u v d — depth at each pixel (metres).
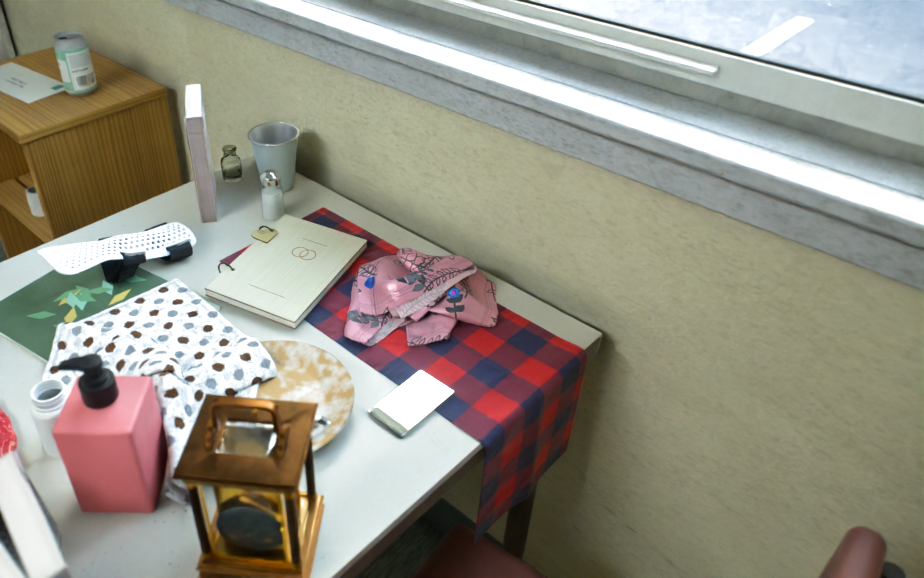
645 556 1.174
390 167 1.218
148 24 1.590
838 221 0.739
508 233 1.090
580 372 0.970
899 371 0.772
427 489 0.795
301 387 0.908
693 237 0.877
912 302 0.735
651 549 1.157
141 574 0.718
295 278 1.067
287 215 1.193
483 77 0.932
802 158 0.752
